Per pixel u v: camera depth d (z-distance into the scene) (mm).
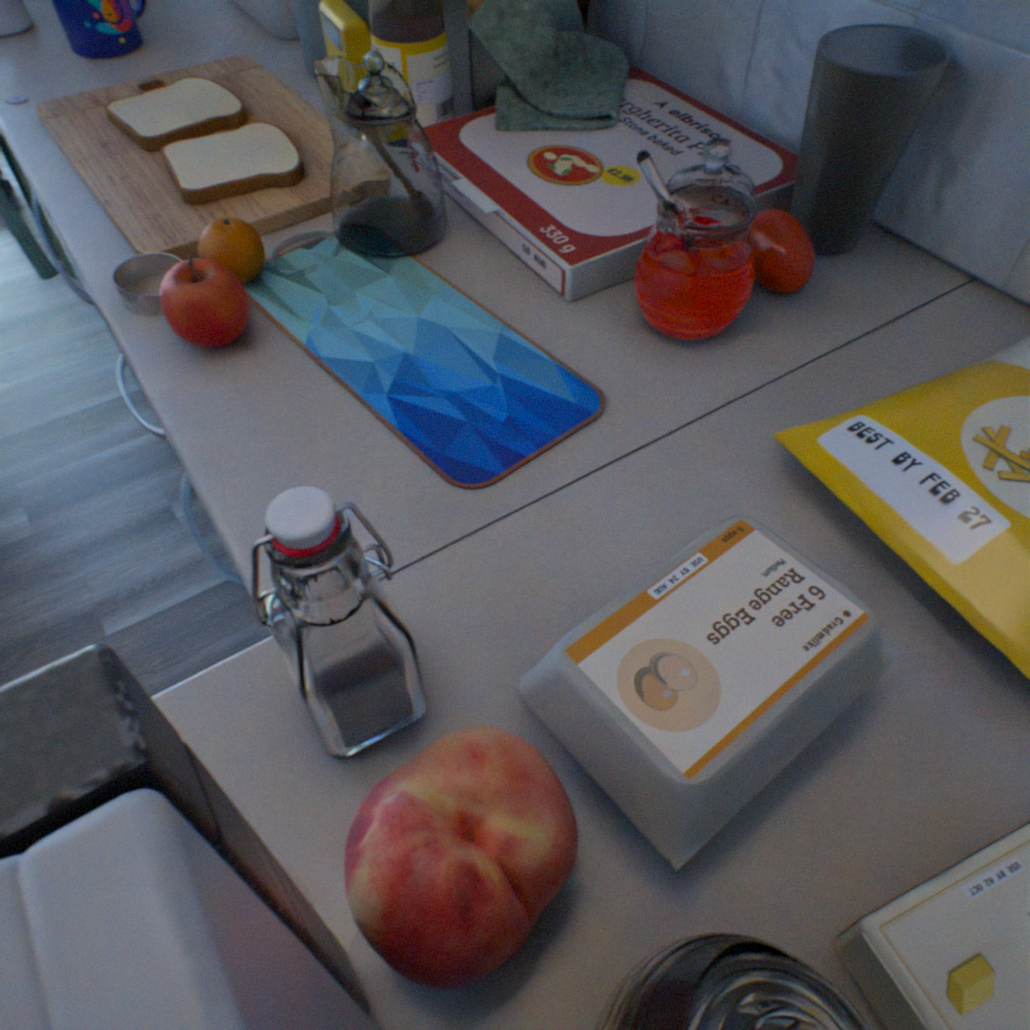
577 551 469
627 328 606
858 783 378
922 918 305
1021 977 293
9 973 104
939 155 620
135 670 1445
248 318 589
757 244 608
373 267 659
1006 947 299
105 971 104
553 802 308
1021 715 400
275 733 398
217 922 114
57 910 108
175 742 155
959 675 414
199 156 727
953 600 413
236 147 738
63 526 1665
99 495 1720
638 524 481
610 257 618
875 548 468
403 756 389
